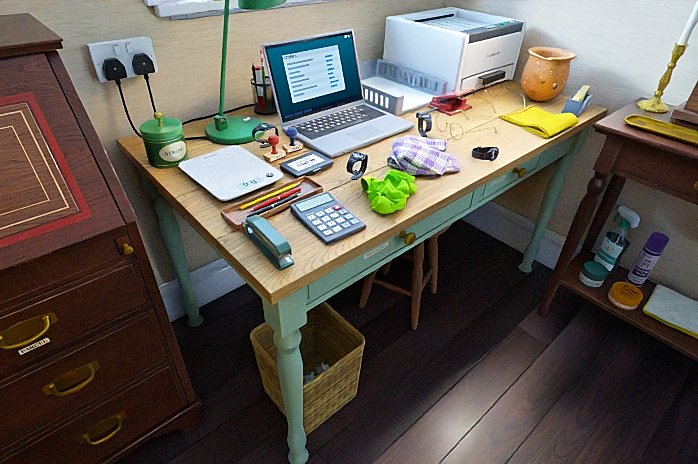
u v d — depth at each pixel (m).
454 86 1.463
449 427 1.318
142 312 0.969
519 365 1.507
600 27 1.445
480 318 1.677
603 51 1.465
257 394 1.389
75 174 0.781
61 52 1.028
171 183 0.998
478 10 1.743
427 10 1.796
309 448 1.255
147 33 1.133
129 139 1.177
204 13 1.205
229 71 1.335
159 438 1.266
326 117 1.295
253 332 1.243
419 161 1.042
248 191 0.950
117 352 0.968
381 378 1.450
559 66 1.394
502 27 1.484
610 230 1.682
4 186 0.720
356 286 1.801
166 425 1.180
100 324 0.908
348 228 0.859
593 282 1.529
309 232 0.861
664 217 1.520
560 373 1.485
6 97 0.733
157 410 1.143
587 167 1.655
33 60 0.759
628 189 1.574
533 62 1.428
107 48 1.057
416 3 1.735
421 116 1.215
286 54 1.195
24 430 0.901
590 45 1.488
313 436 1.284
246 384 1.417
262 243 0.820
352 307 1.705
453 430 1.311
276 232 0.782
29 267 0.757
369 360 1.506
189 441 1.262
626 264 1.686
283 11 1.363
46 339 0.839
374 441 1.277
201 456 1.228
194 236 1.537
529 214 1.929
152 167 1.055
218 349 1.526
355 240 0.845
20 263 0.742
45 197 0.750
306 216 0.885
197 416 1.273
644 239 1.599
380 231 0.871
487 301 1.752
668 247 1.548
